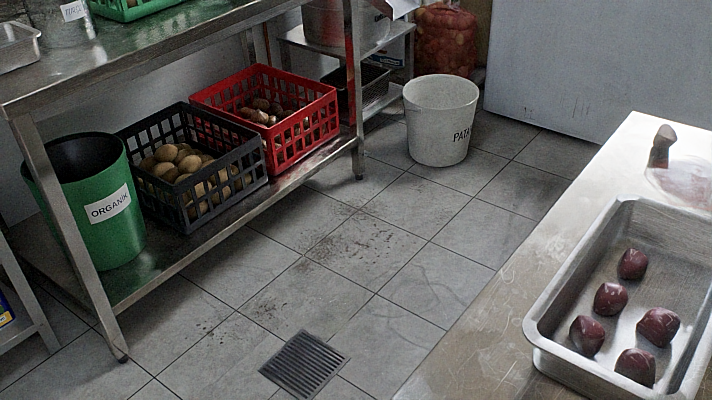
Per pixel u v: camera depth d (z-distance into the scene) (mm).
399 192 2496
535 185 2495
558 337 726
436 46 2923
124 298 1769
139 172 1960
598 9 2357
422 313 1966
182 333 1942
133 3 1686
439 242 2239
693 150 1039
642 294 775
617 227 848
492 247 2205
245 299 2049
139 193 2046
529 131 2834
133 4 1687
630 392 592
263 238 2299
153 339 1927
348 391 1742
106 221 1770
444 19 2838
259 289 2084
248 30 2553
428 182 2544
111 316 1746
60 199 1489
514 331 741
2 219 1993
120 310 1767
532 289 796
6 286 1946
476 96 2556
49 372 1841
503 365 702
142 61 1519
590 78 2517
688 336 718
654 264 817
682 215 801
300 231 2323
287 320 1967
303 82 2441
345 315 1973
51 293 2112
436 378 691
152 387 1781
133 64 1502
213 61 2559
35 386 1802
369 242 2255
